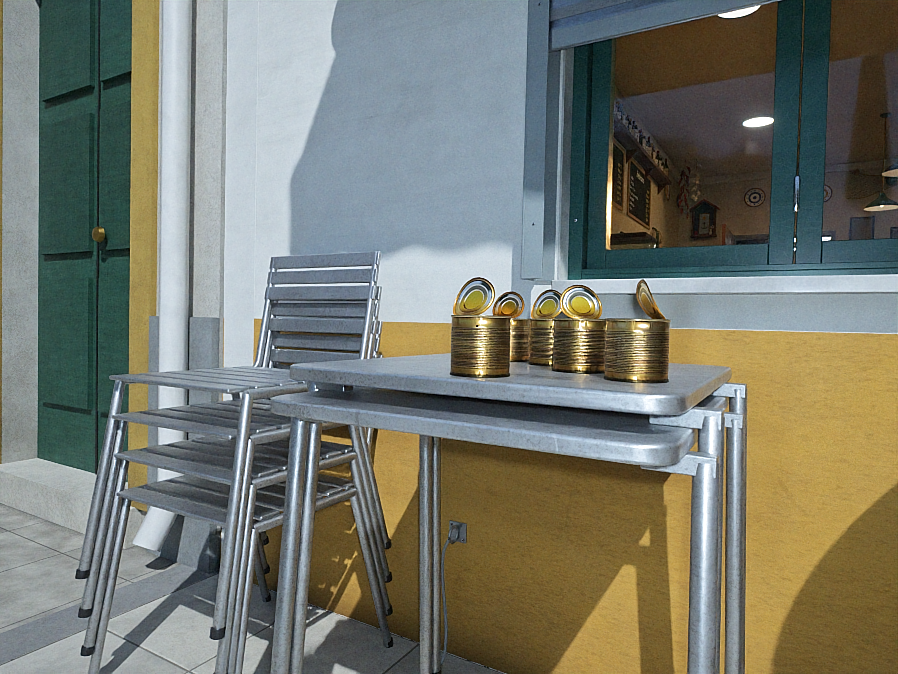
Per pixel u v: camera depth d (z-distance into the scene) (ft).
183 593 5.891
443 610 4.960
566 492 4.400
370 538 4.772
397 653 4.915
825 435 3.565
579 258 4.514
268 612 5.550
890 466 3.406
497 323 2.372
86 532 4.263
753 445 3.763
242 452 3.630
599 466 4.271
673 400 1.942
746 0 3.534
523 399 2.166
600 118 4.502
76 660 4.711
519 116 4.561
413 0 5.048
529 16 4.226
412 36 5.057
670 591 4.031
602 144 4.496
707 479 2.005
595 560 4.294
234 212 6.223
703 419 2.122
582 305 2.765
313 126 5.647
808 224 3.821
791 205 3.868
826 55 3.761
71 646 4.907
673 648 4.025
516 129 4.575
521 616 4.597
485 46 4.704
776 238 3.914
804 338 3.615
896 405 3.388
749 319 3.769
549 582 4.476
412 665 4.750
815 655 3.604
